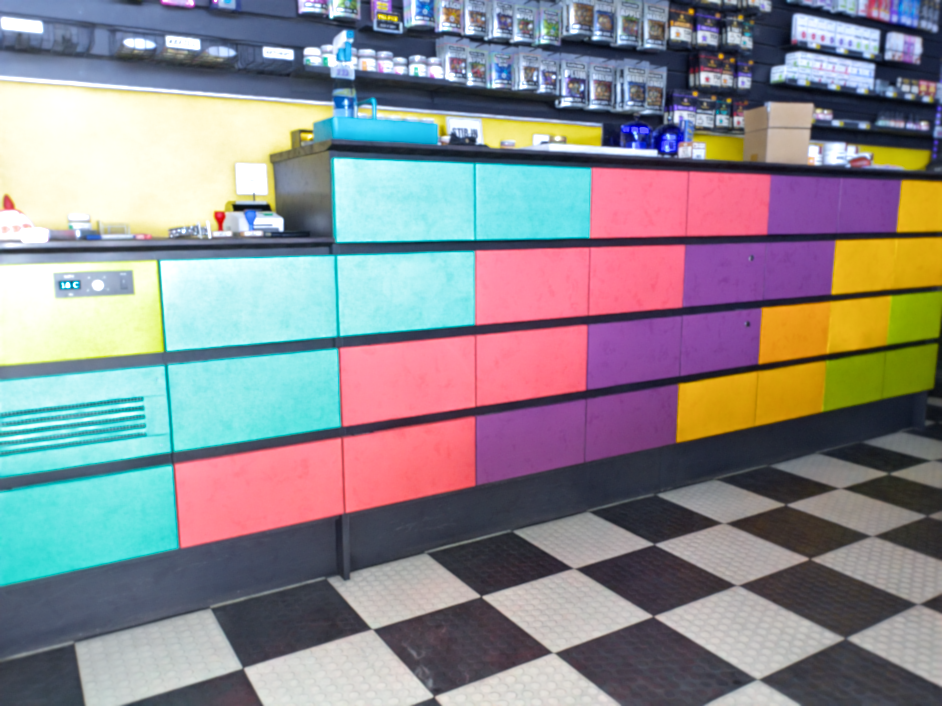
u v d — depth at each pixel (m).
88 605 1.741
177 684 1.571
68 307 1.567
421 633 1.761
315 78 2.207
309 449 1.889
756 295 2.674
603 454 2.407
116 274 1.603
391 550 2.138
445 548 2.217
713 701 1.509
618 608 1.871
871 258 2.996
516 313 2.152
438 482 2.101
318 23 2.227
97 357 1.650
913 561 2.121
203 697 1.528
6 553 1.575
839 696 1.523
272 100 2.187
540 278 2.178
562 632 1.763
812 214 2.767
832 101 3.454
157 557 1.780
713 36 2.935
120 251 1.637
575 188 2.195
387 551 2.131
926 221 3.158
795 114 2.790
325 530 2.023
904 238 3.171
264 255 1.804
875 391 3.149
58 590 1.704
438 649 1.695
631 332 2.391
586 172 2.207
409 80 2.250
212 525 1.791
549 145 2.166
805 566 2.093
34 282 1.529
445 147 1.956
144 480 1.696
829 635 1.746
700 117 2.964
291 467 1.871
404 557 2.159
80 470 1.665
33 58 1.866
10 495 1.563
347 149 1.853
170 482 1.726
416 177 1.930
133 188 2.042
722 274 2.568
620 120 2.842
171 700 1.519
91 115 1.965
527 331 2.182
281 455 1.853
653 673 1.603
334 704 1.504
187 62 1.997
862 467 2.923
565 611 1.858
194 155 2.109
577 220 2.216
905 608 1.866
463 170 1.997
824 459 3.022
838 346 2.969
